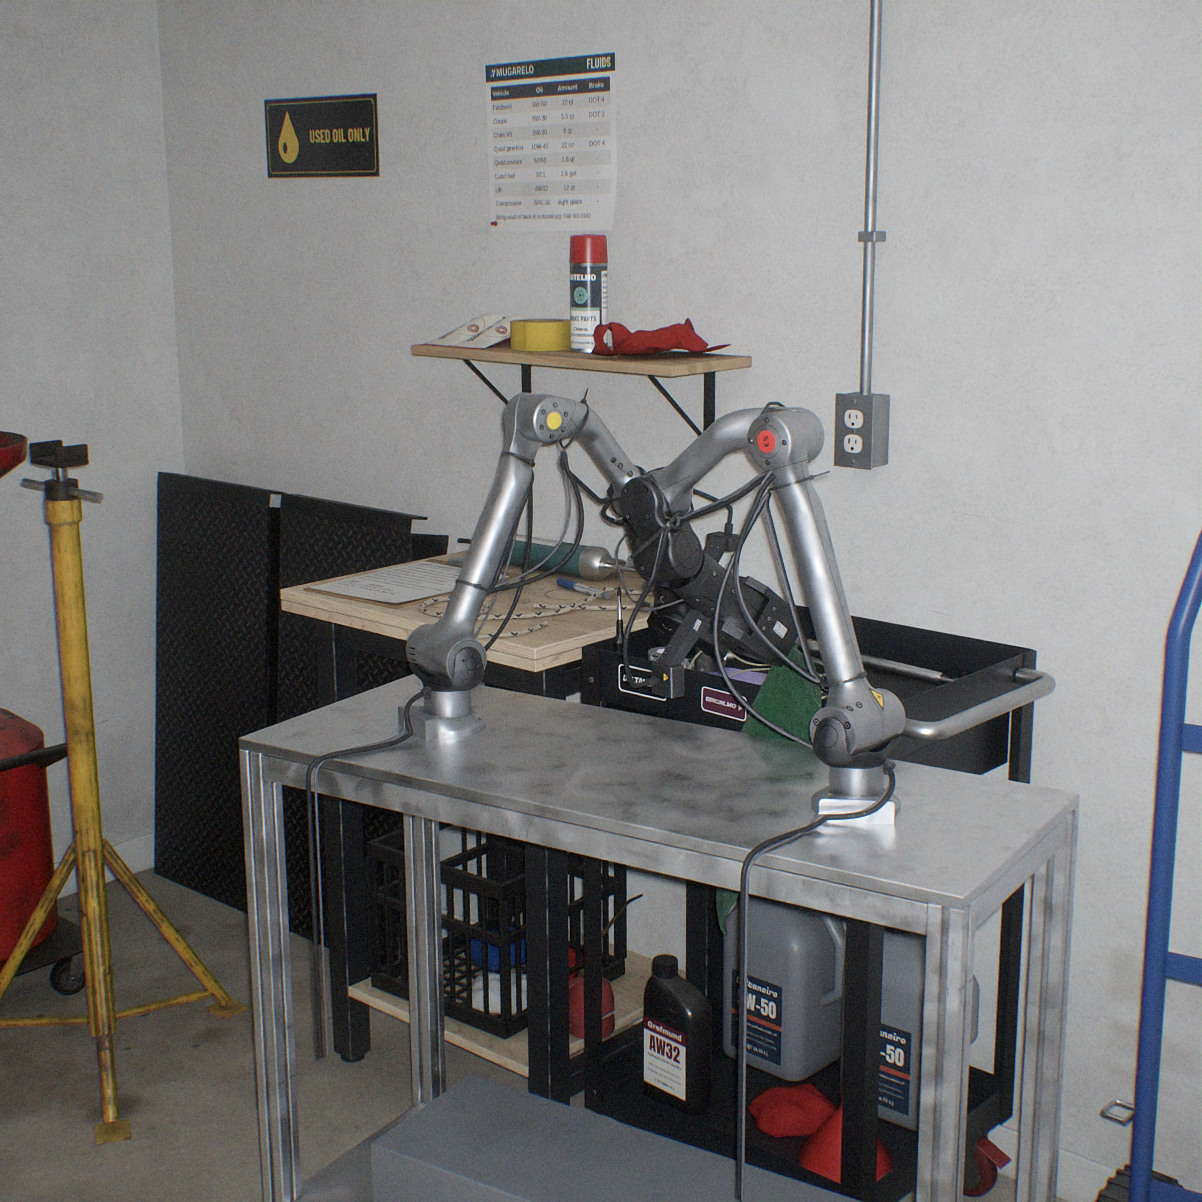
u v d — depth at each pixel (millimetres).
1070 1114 2775
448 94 3315
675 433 3082
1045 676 2548
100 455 3937
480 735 2392
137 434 4000
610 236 3105
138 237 3927
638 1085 2880
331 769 2311
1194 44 2355
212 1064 3251
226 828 3948
